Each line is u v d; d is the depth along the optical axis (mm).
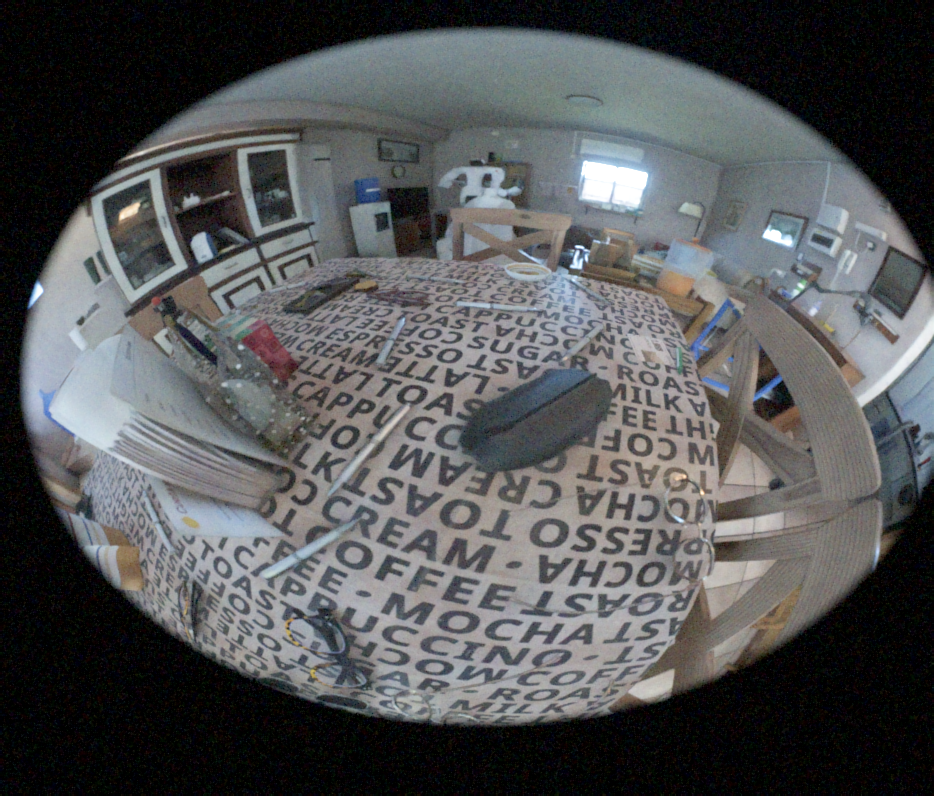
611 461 214
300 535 141
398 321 358
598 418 232
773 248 1067
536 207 2960
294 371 287
